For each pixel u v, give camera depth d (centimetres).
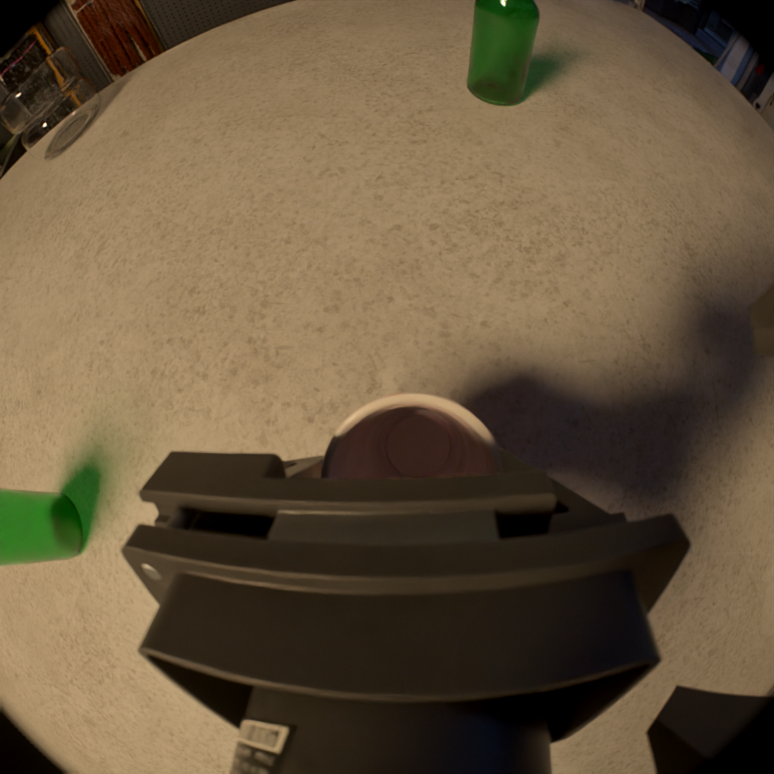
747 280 23.6
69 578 21.3
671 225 25.0
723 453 20.7
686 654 17.3
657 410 21.9
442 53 31.2
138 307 25.8
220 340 24.7
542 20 34.2
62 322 26.4
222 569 5.6
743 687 14.3
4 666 18.1
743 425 20.9
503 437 22.3
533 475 7.0
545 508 6.7
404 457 15.6
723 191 26.0
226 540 6.1
